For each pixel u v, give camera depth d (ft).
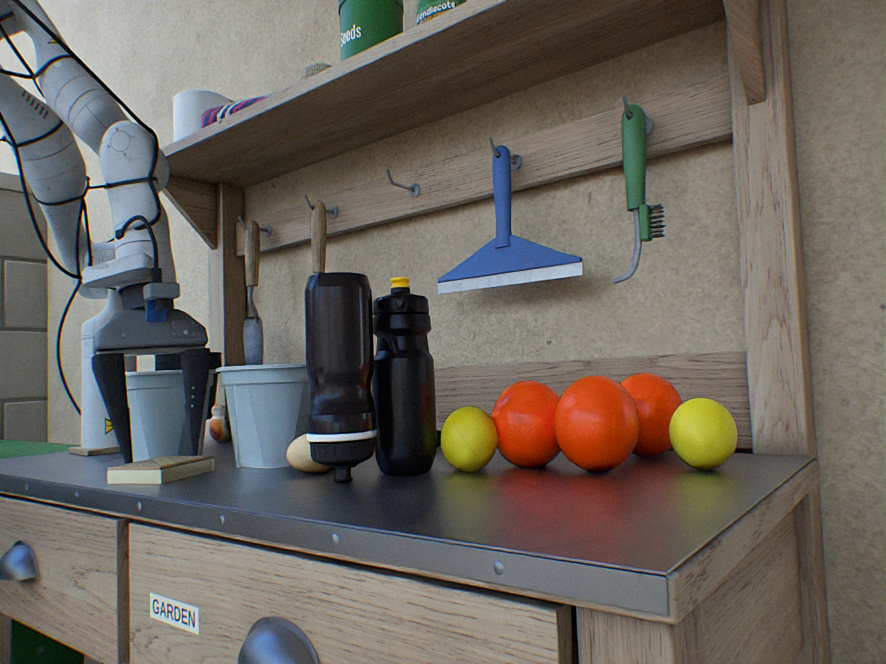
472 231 3.671
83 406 3.796
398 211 3.878
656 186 3.030
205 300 5.298
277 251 4.740
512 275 3.201
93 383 3.771
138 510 2.243
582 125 3.153
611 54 3.112
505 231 3.209
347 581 1.638
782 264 2.500
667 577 1.138
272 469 2.732
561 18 2.773
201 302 5.333
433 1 3.214
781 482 1.929
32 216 3.237
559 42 2.976
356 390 2.226
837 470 2.563
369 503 1.885
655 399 2.477
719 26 2.872
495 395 3.428
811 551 2.420
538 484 2.071
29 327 7.045
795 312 2.469
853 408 2.534
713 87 2.781
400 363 2.362
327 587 1.682
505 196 3.218
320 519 1.697
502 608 1.356
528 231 3.447
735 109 2.616
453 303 3.742
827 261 2.599
